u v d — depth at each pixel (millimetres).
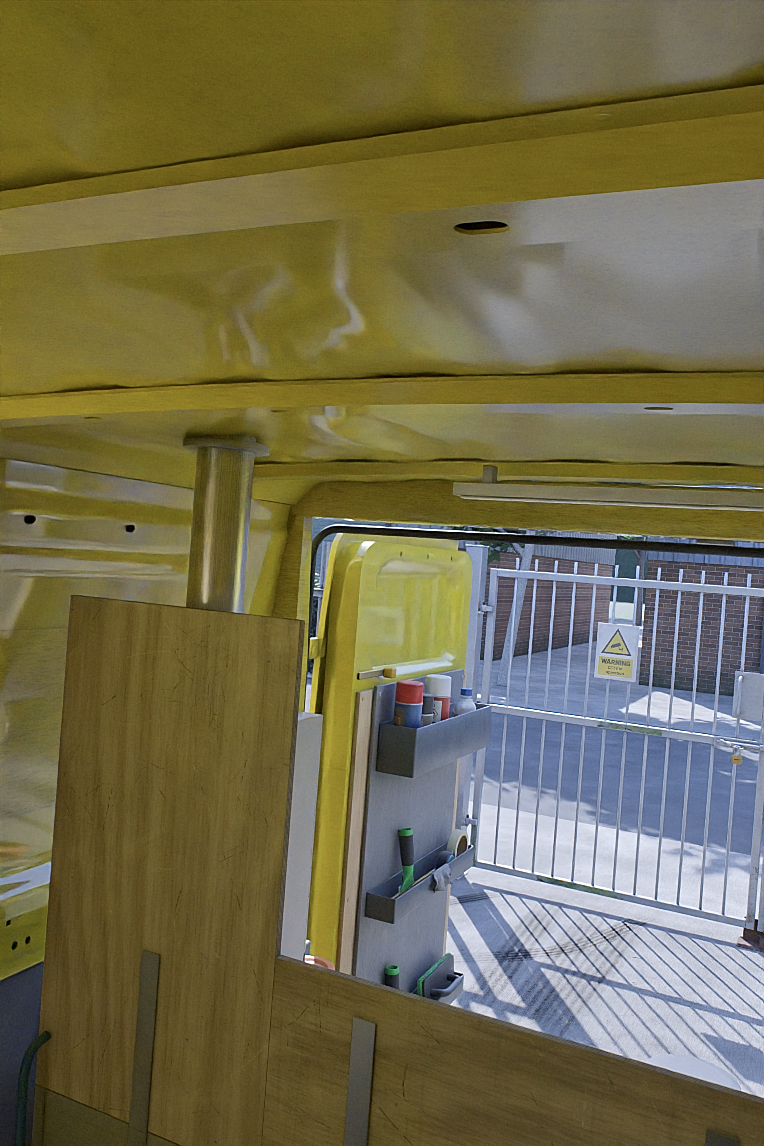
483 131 348
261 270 552
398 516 1813
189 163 398
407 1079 1085
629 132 336
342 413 935
